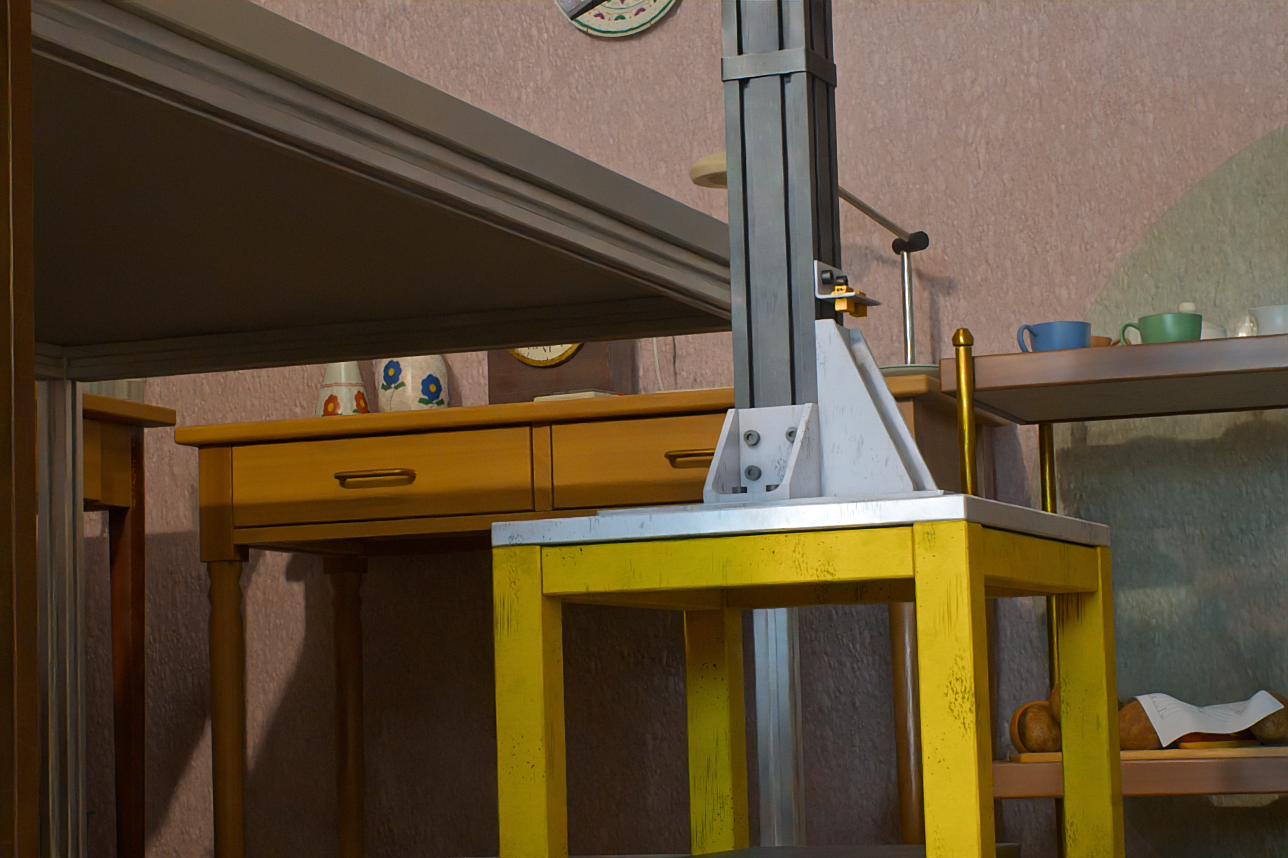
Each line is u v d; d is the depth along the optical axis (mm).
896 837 3686
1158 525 3610
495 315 2900
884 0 3786
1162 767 3023
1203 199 3626
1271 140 3604
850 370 1971
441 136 2057
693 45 3869
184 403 4076
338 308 2858
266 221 2368
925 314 3732
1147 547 3612
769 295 1998
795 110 2001
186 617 4047
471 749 3889
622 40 3903
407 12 4013
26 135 1289
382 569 3954
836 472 1969
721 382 3816
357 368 3892
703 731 2180
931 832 1766
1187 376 3052
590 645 3845
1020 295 3693
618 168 3889
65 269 2576
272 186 2220
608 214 2383
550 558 1880
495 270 2653
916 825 3250
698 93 3861
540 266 2638
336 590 3890
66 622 3041
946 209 3734
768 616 2783
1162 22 3662
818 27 2031
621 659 3829
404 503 3483
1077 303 3667
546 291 2788
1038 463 3667
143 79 1695
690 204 3851
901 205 3755
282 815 3972
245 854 3986
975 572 1784
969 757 1760
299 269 2614
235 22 1777
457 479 3463
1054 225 3686
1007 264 3702
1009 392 3184
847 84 3793
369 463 3503
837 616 3737
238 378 4051
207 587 4040
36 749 1265
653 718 3807
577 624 3854
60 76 1836
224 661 3550
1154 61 3661
